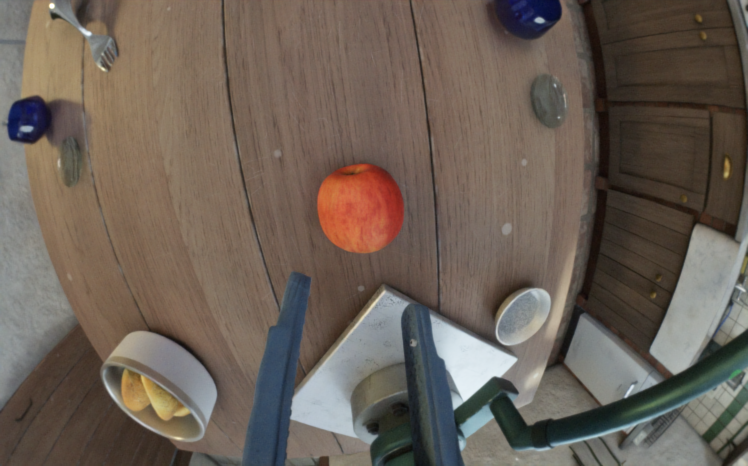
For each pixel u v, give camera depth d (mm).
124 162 199
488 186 266
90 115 171
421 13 200
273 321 282
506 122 246
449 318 314
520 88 235
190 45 177
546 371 1588
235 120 211
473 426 244
